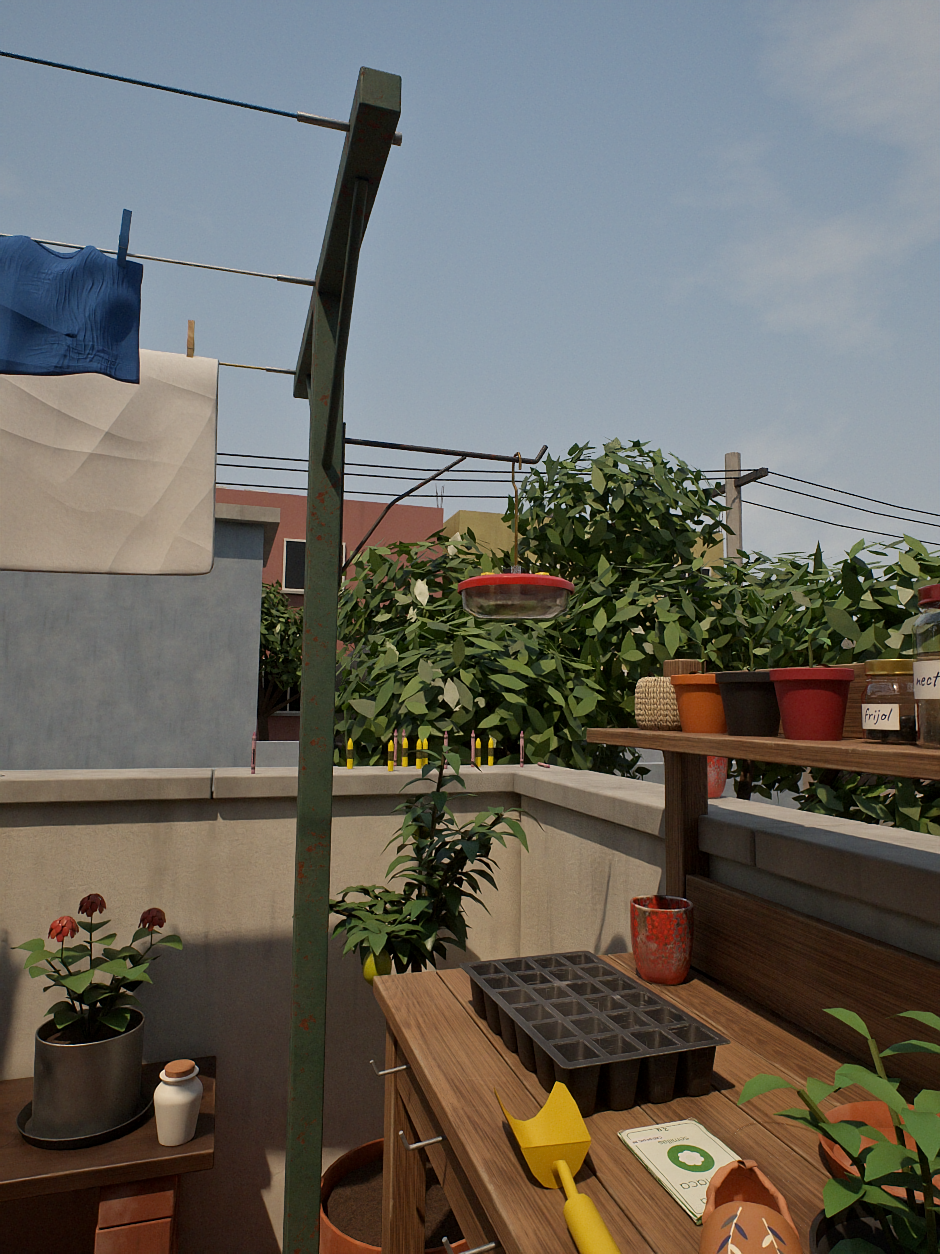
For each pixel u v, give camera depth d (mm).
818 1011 841
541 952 1663
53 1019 1374
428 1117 804
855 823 1047
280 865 1658
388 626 3772
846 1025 803
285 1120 1617
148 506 1223
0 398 1175
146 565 1209
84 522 1192
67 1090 1262
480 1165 599
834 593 3127
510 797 1826
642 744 962
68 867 1538
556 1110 642
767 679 852
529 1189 570
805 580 3158
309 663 985
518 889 1812
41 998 1505
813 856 887
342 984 1675
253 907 1635
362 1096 1667
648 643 3197
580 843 1505
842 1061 783
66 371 934
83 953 1323
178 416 1246
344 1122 1652
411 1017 881
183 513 1225
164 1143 1256
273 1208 1596
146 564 1209
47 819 1534
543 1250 506
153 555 1214
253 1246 1579
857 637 2514
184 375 1256
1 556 1155
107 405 1218
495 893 1795
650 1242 516
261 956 1631
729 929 992
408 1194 941
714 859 1097
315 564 998
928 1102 361
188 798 1597
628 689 3448
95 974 1536
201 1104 1388
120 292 969
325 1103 1644
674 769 1118
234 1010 1606
